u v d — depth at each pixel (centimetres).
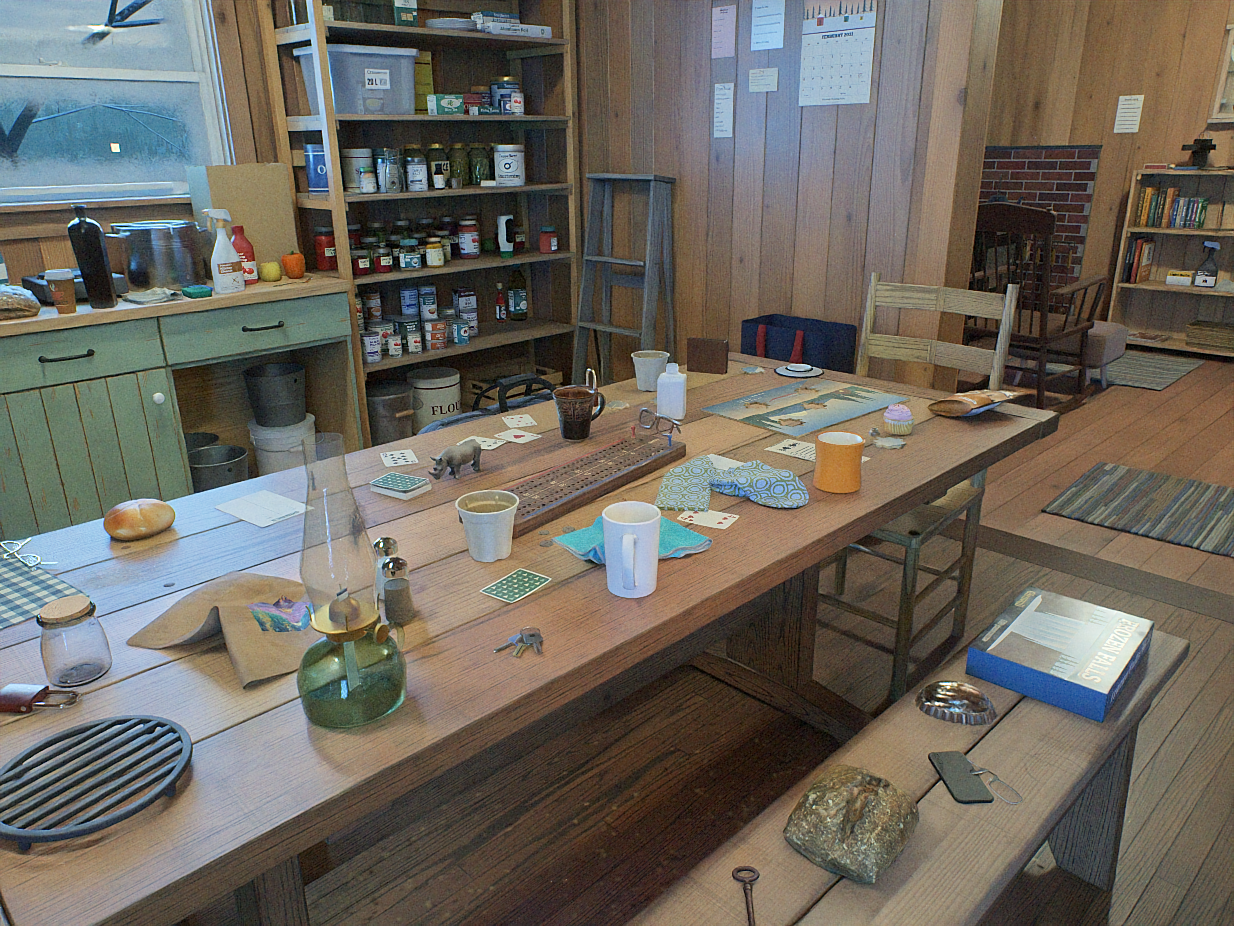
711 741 215.1
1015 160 628.7
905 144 298.7
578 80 396.6
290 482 167.5
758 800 195.8
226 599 122.0
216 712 100.2
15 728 98.3
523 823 190.4
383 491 161.1
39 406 269.1
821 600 238.1
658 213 369.8
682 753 211.1
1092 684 147.0
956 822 125.9
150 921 76.6
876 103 302.4
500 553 134.5
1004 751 140.1
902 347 253.6
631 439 180.5
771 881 116.4
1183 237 570.5
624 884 174.5
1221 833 185.2
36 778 88.3
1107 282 609.0
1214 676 237.8
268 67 340.1
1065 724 146.3
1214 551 305.7
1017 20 609.1
